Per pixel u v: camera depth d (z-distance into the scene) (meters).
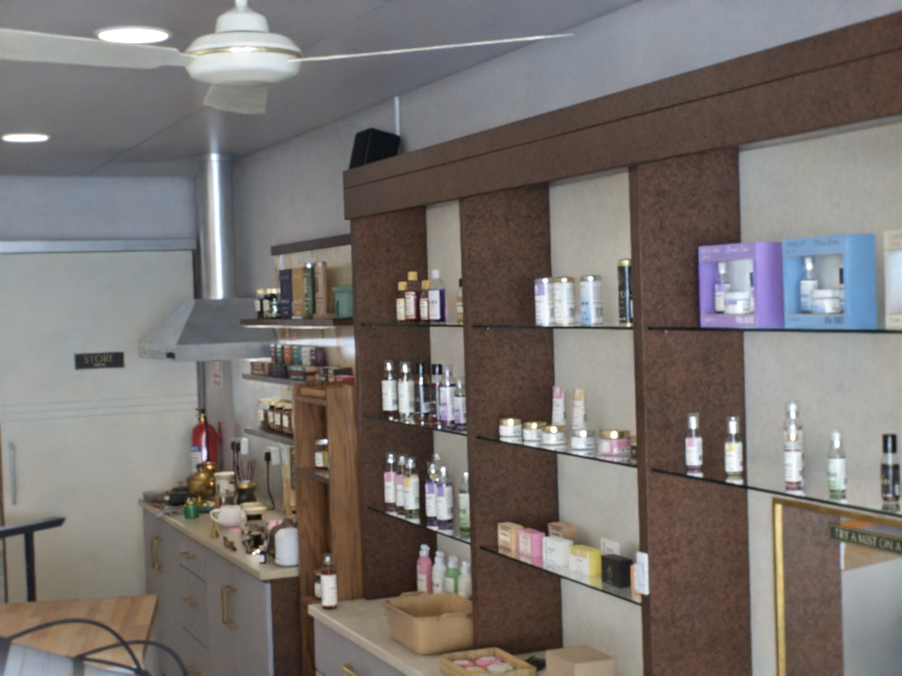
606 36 3.646
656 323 3.040
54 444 7.499
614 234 3.625
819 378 2.893
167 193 7.764
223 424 7.470
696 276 3.076
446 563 4.736
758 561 3.114
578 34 3.781
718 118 2.699
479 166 3.699
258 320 6.065
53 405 7.493
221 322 6.498
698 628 3.094
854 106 2.341
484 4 3.463
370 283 4.692
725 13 3.162
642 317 3.026
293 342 6.214
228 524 6.052
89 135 5.810
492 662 3.754
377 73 4.464
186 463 7.773
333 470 4.723
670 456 3.059
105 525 7.609
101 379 7.587
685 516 3.076
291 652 5.108
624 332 3.601
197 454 7.451
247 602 5.308
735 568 3.129
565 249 3.871
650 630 3.050
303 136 6.001
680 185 3.057
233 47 2.441
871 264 2.598
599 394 3.733
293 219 6.182
